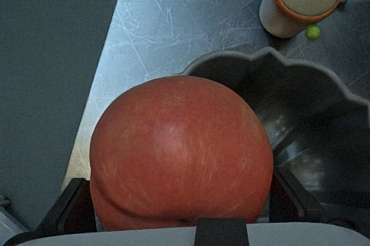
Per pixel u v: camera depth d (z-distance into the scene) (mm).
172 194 115
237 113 130
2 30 1232
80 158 363
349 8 414
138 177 116
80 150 364
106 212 132
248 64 301
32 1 1257
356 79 402
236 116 128
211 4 400
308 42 404
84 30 1258
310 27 341
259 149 128
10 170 1167
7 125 1187
